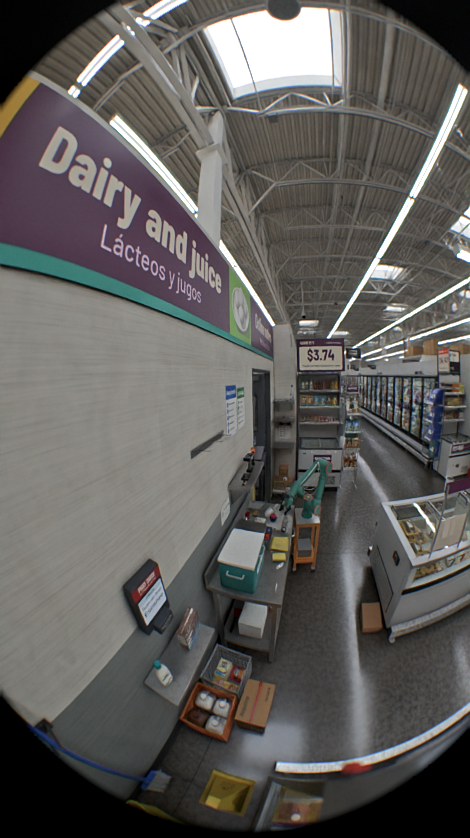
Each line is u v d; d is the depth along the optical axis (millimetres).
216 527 1475
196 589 1100
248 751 371
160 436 897
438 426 3482
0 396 206
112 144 371
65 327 412
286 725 564
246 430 2323
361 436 7690
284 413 4379
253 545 1305
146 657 540
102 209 447
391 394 7065
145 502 765
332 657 1075
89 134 252
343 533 2790
